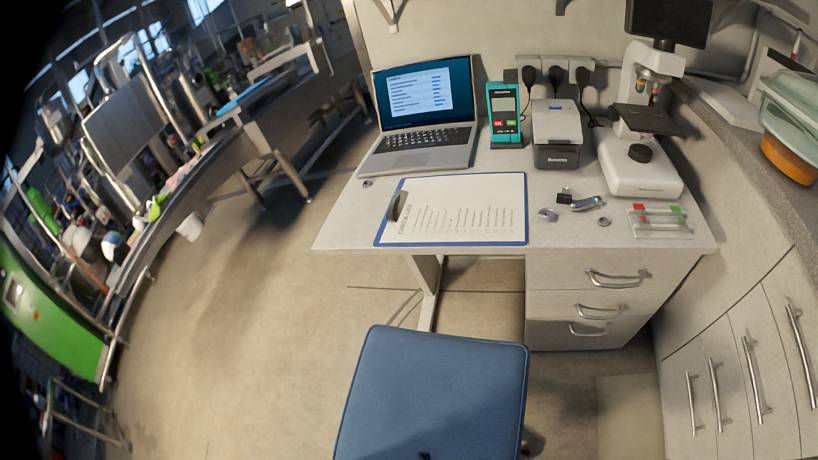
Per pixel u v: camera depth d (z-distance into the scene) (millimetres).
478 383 623
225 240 1819
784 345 316
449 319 1230
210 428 852
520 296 1268
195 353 1145
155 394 899
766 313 381
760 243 409
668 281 613
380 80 720
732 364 471
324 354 1155
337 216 626
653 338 1056
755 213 421
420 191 636
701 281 648
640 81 453
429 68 697
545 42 641
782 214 312
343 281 1412
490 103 625
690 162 674
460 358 660
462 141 736
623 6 511
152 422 753
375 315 1270
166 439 715
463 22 606
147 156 1400
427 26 614
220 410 931
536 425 923
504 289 1298
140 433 651
